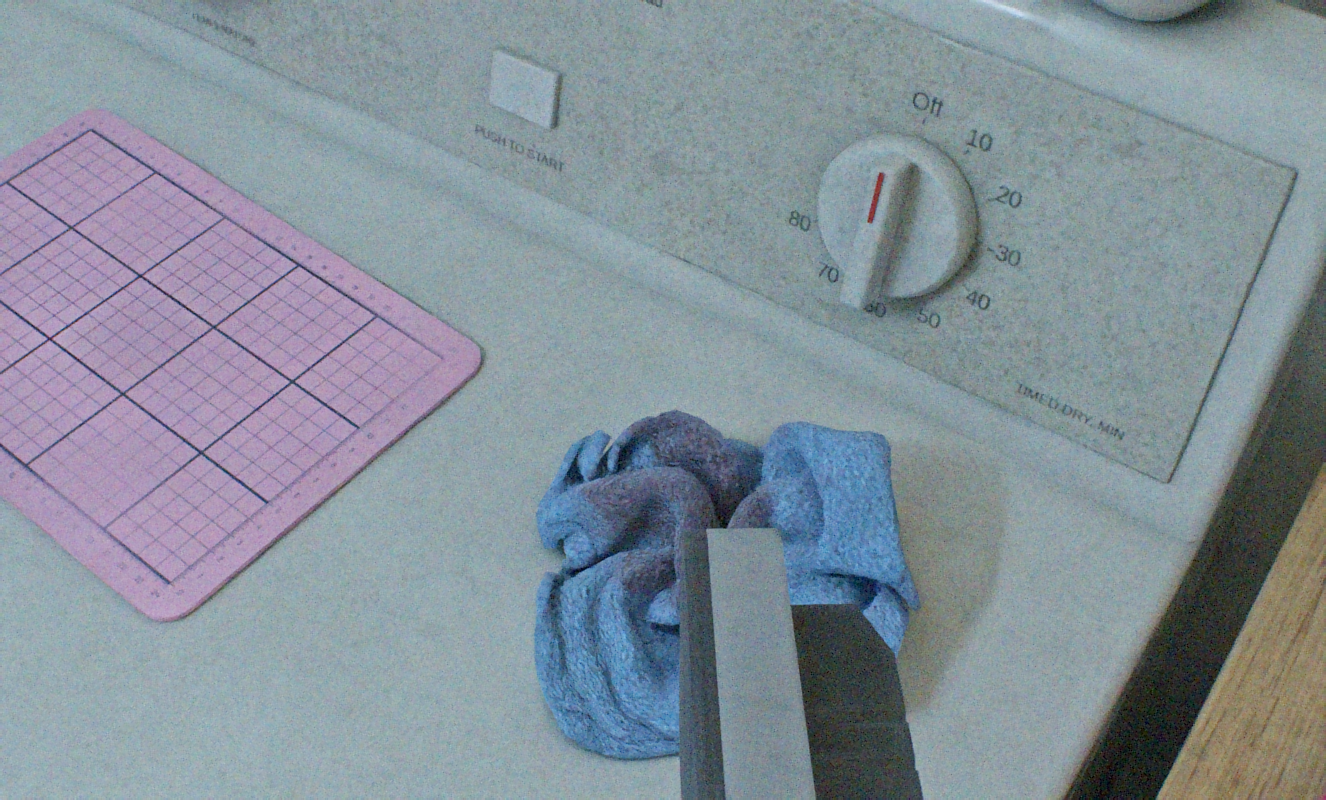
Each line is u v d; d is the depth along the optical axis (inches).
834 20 24.47
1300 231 22.17
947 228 24.32
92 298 28.44
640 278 28.89
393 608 24.38
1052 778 22.59
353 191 30.50
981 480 26.06
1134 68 22.45
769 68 25.44
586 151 28.13
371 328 28.00
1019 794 22.42
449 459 26.27
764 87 25.64
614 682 22.70
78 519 25.26
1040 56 23.10
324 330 27.96
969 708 23.32
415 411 26.77
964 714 23.25
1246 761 23.43
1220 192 22.41
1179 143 22.42
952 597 24.58
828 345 27.33
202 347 27.68
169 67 32.95
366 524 25.40
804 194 26.11
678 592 23.19
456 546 25.14
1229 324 23.18
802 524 23.77
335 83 30.65
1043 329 24.85
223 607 24.36
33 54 33.23
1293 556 25.84
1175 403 24.19
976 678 23.64
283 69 31.24
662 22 26.13
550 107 27.92
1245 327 23.21
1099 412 24.95
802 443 24.10
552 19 27.28
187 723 23.06
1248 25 22.51
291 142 31.42
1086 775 24.93
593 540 24.21
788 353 27.85
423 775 22.56
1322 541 26.04
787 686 3.89
